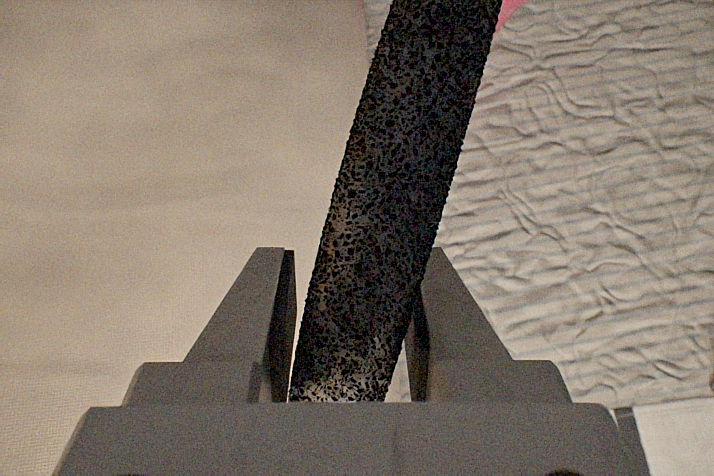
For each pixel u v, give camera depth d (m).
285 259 0.128
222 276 0.336
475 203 0.522
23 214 0.352
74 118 0.368
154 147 0.362
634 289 0.505
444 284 0.119
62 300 0.332
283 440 0.069
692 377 0.484
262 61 0.388
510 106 0.556
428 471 0.066
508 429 0.071
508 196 0.526
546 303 0.497
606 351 0.487
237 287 0.117
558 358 0.483
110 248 0.340
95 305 0.329
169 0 0.398
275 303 0.115
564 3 0.597
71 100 0.369
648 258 0.515
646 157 0.547
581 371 0.481
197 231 0.343
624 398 0.476
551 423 0.072
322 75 0.394
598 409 0.074
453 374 0.091
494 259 0.507
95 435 0.069
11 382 0.316
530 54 0.576
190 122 0.371
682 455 0.464
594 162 0.542
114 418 0.072
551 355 0.483
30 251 0.344
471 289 0.497
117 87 0.379
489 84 0.562
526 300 0.497
